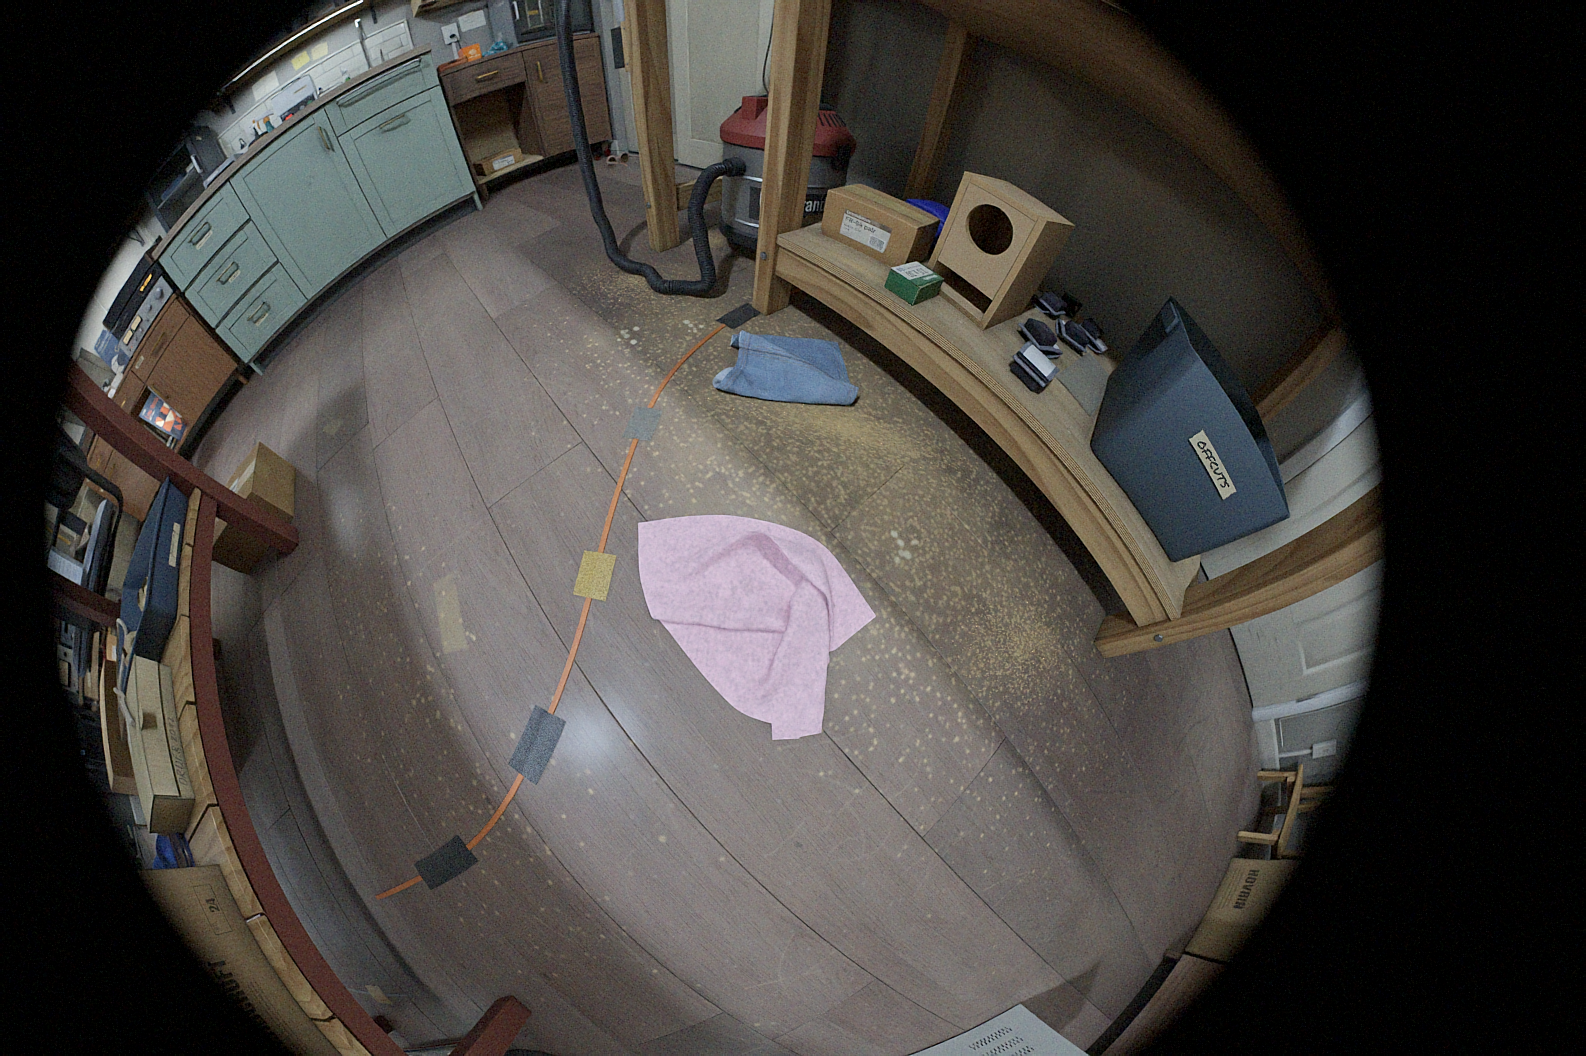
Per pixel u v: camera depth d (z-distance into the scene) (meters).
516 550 0.505
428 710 0.414
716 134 0.932
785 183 0.429
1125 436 0.296
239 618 0.433
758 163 0.525
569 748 0.408
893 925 0.304
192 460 0.669
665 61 0.356
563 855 0.352
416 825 0.344
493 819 0.362
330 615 0.456
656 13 0.241
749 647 0.456
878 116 0.534
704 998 0.264
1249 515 0.150
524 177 1.272
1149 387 0.238
